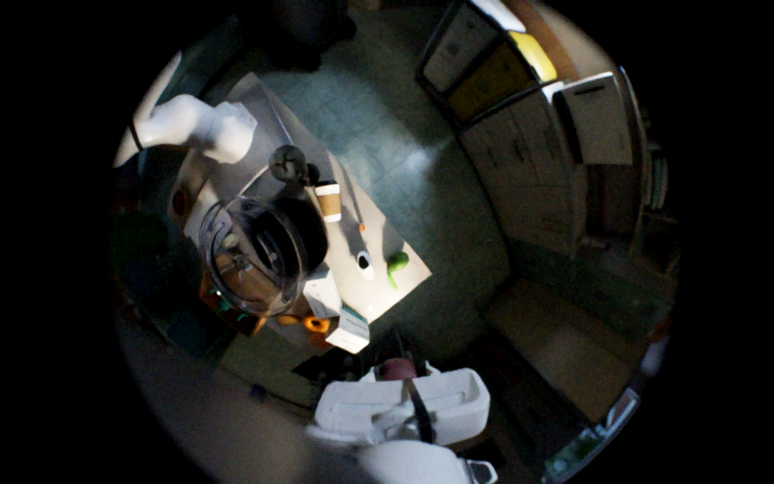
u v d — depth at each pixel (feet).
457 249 4.659
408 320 5.276
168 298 1.573
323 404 0.343
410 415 0.277
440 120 3.183
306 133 0.978
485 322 6.687
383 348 4.800
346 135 2.942
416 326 5.494
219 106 0.403
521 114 1.413
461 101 2.355
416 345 5.121
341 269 1.474
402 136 3.203
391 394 0.402
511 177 2.703
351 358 5.225
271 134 0.857
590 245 1.782
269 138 0.865
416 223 4.075
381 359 4.825
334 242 1.369
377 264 1.538
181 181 0.643
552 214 2.236
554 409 1.941
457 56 1.353
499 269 5.508
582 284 2.161
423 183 3.734
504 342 6.519
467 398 0.315
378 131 3.054
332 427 0.253
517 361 4.579
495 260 5.265
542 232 2.816
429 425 0.240
